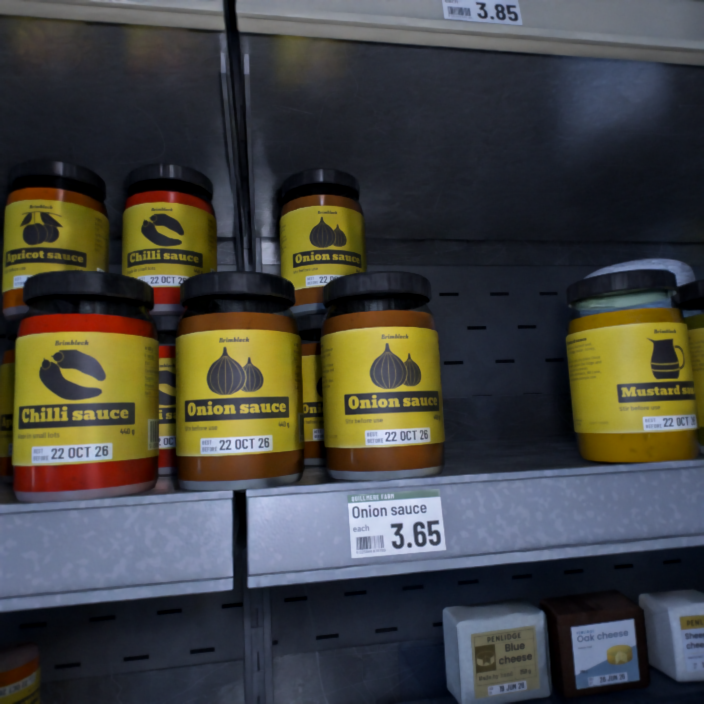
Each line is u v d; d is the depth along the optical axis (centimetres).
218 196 57.2
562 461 38.4
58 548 25.3
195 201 43.4
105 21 29.9
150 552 25.9
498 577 70.7
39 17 31.3
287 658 65.3
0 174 50.1
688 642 54.2
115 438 28.3
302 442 31.8
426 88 39.8
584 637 52.5
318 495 27.8
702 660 54.1
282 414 30.1
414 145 48.2
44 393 27.5
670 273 35.0
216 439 28.7
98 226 43.2
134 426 29.2
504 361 74.7
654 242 81.0
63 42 33.4
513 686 51.6
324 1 31.0
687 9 35.5
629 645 52.9
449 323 74.1
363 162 51.0
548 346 76.1
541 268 77.4
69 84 37.5
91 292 28.8
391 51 35.6
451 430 72.2
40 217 40.3
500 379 74.3
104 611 62.7
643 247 80.6
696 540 29.9
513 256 77.0
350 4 31.2
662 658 55.5
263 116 42.5
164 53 34.8
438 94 40.7
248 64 35.2
